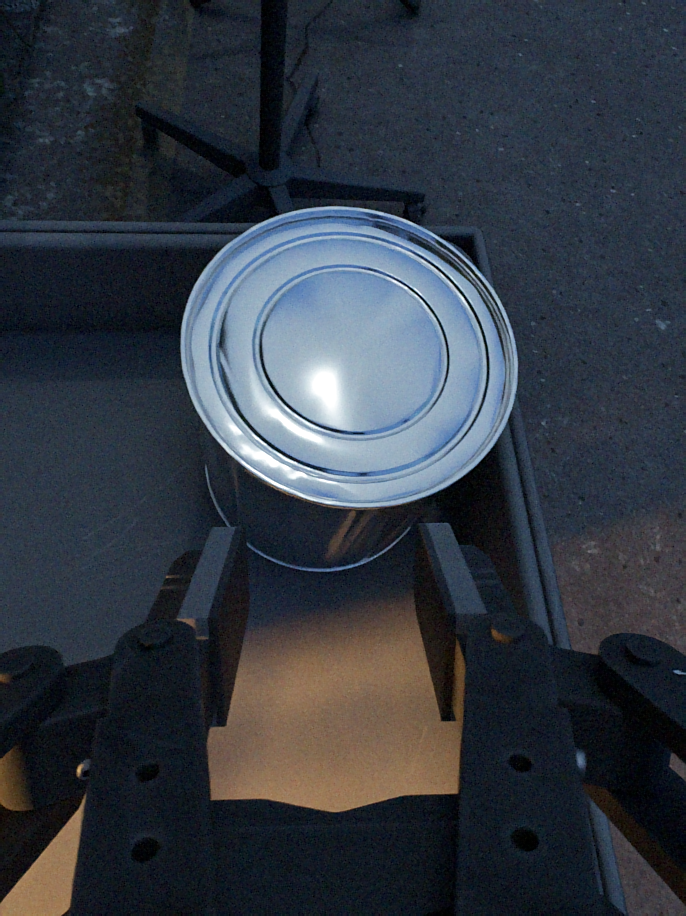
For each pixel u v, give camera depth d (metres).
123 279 0.254
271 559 0.261
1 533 0.254
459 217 1.349
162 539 0.262
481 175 1.401
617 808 0.090
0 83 1.217
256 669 0.249
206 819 0.060
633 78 1.587
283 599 0.260
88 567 0.254
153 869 0.056
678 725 0.078
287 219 0.200
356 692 0.250
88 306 0.269
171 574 0.123
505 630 0.094
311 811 0.069
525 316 1.278
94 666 0.097
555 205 1.398
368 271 0.200
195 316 0.185
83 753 0.089
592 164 1.459
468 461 0.180
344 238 0.203
